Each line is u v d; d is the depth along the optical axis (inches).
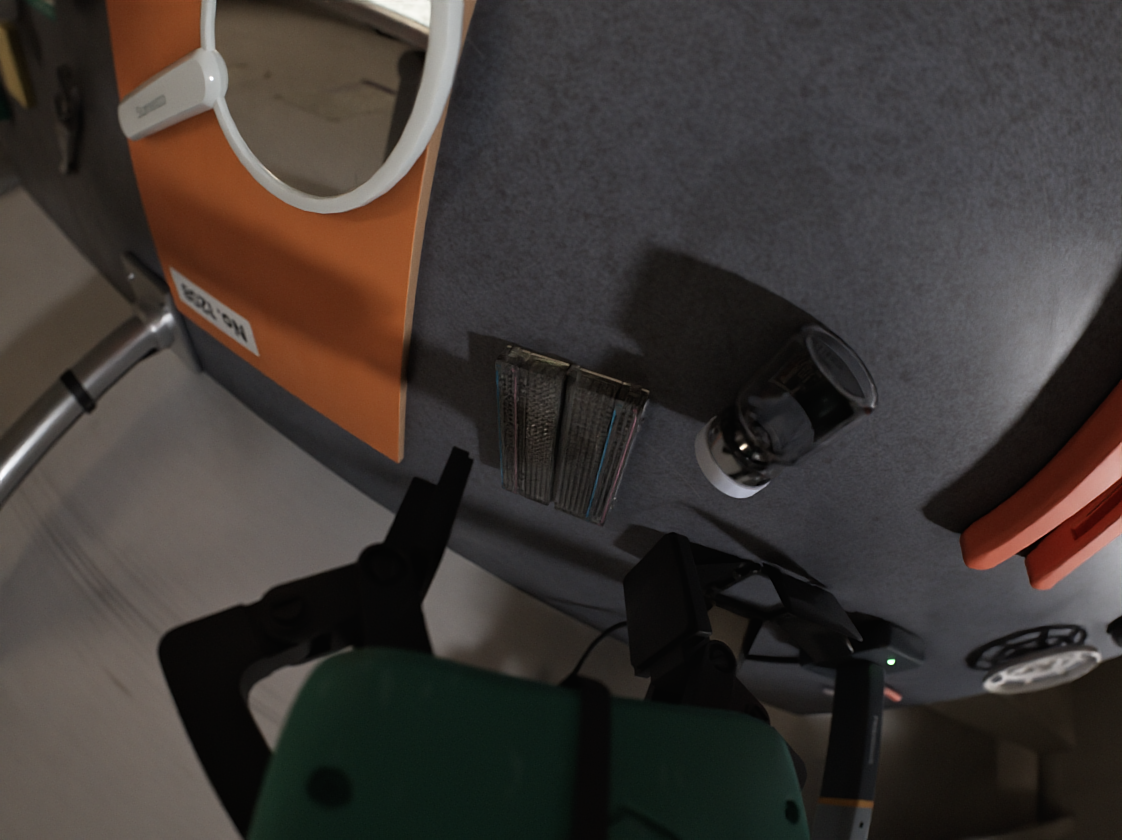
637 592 5.26
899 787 15.04
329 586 2.83
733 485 4.49
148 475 9.40
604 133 3.29
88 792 4.04
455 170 4.04
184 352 10.58
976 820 15.69
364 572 2.88
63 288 9.50
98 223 7.88
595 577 10.36
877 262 3.12
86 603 6.63
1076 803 16.02
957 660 7.42
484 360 6.14
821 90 2.31
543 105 3.25
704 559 7.88
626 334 4.91
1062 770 20.53
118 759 5.12
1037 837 10.98
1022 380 3.00
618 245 4.12
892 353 3.65
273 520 11.00
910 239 2.82
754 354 4.42
